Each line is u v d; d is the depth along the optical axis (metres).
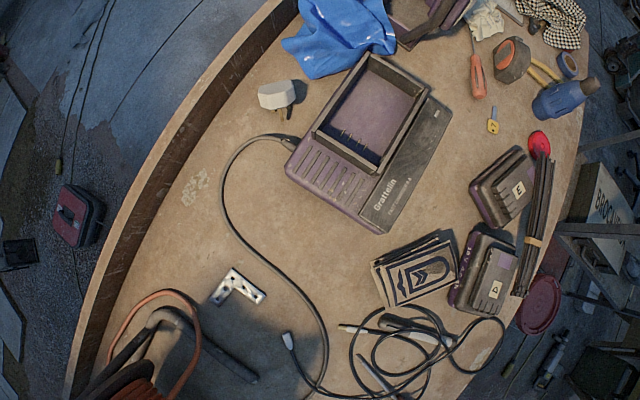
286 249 0.329
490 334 0.321
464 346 0.320
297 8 0.333
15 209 1.146
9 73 1.254
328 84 0.341
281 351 0.321
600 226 0.481
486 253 0.280
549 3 0.318
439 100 0.340
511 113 0.340
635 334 0.741
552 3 0.296
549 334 1.137
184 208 0.331
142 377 0.231
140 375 0.220
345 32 0.321
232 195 0.332
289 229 0.330
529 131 0.338
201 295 0.325
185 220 0.330
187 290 0.325
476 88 0.321
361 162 0.265
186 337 0.321
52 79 1.233
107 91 1.221
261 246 0.329
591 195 0.593
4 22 1.305
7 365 1.067
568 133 0.339
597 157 1.201
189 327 0.309
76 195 1.019
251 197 0.332
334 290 0.326
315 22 0.282
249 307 0.324
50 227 1.180
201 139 0.336
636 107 1.036
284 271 0.327
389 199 0.282
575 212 0.645
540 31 0.351
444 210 0.331
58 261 1.164
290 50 0.319
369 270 0.327
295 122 0.337
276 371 0.319
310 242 0.329
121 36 1.244
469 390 1.121
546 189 0.266
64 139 1.200
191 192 0.332
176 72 1.223
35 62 1.249
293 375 0.319
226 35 1.234
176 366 0.318
